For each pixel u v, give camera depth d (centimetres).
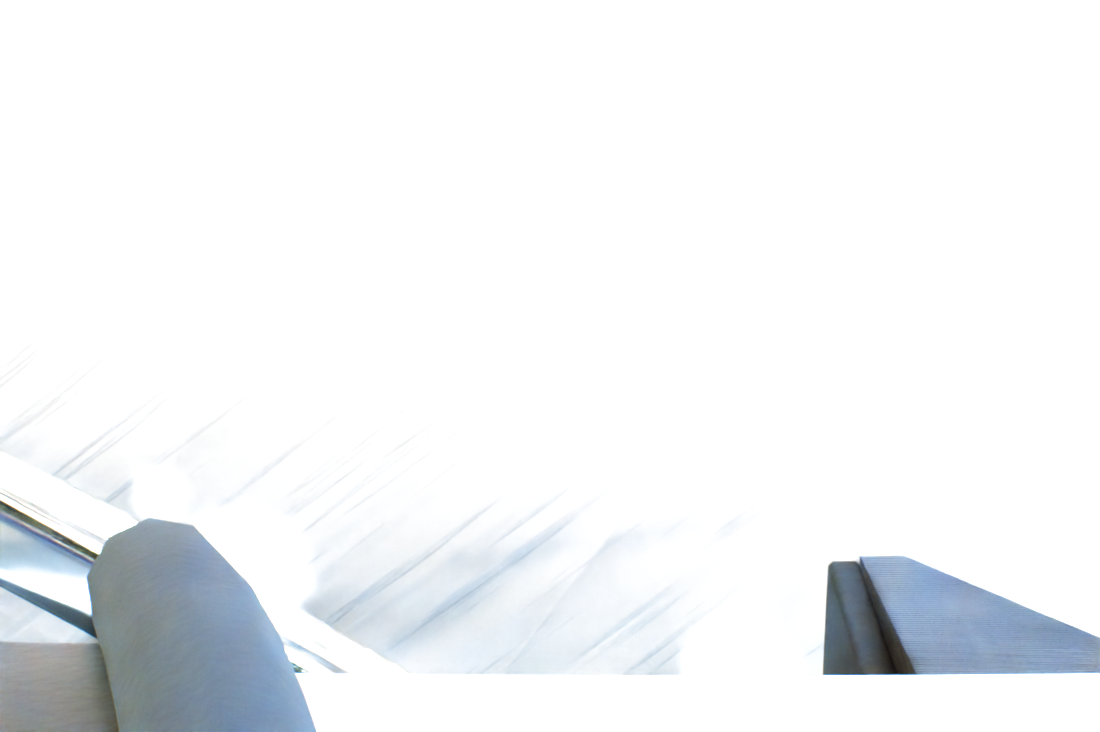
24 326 14.9
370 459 15.0
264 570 15.0
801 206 15.0
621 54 14.9
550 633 15.0
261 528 15.0
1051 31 14.9
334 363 15.0
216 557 7.4
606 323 15.0
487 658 15.0
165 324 14.9
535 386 15.0
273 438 15.0
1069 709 7.6
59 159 14.9
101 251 14.9
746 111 14.9
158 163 14.9
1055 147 15.0
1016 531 15.1
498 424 15.0
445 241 14.9
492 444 15.0
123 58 14.9
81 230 14.9
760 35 14.9
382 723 7.4
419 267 14.9
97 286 14.9
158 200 14.9
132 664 6.4
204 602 6.6
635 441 15.0
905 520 15.0
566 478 15.0
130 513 15.0
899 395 15.0
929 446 15.0
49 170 14.9
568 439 15.0
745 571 15.0
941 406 15.0
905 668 11.5
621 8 14.9
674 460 15.0
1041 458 15.0
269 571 15.0
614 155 14.9
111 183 14.9
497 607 15.0
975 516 15.1
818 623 15.1
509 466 15.0
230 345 14.9
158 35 14.9
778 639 15.0
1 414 14.9
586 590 15.0
